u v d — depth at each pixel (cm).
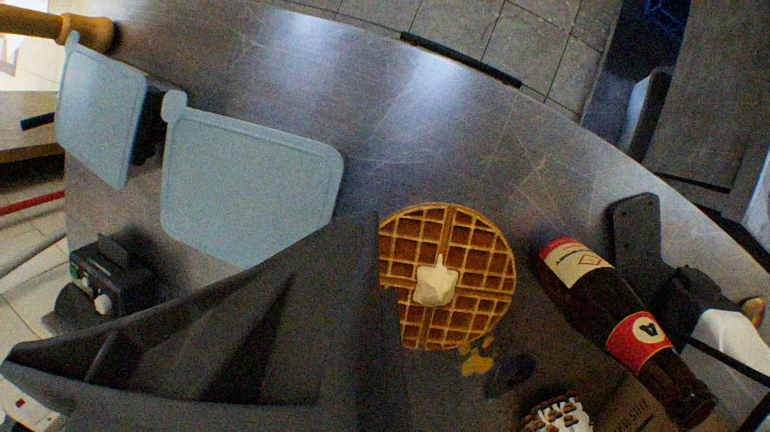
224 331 6.2
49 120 47.5
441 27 100.8
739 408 9.0
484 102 26.3
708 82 35.5
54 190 65.9
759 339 11.1
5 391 20.0
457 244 28.7
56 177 71.9
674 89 45.1
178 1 25.3
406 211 28.3
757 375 8.3
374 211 10.0
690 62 40.5
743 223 25.8
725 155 30.9
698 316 15.2
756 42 23.6
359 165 29.2
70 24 19.7
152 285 35.3
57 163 79.2
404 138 28.1
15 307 31.4
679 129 42.7
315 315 6.3
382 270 30.8
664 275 22.9
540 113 26.0
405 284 30.9
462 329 31.5
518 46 99.6
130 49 27.2
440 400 37.2
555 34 96.1
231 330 6.2
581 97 102.0
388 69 26.3
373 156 28.8
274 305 6.2
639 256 28.2
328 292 6.9
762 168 23.3
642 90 73.8
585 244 29.1
